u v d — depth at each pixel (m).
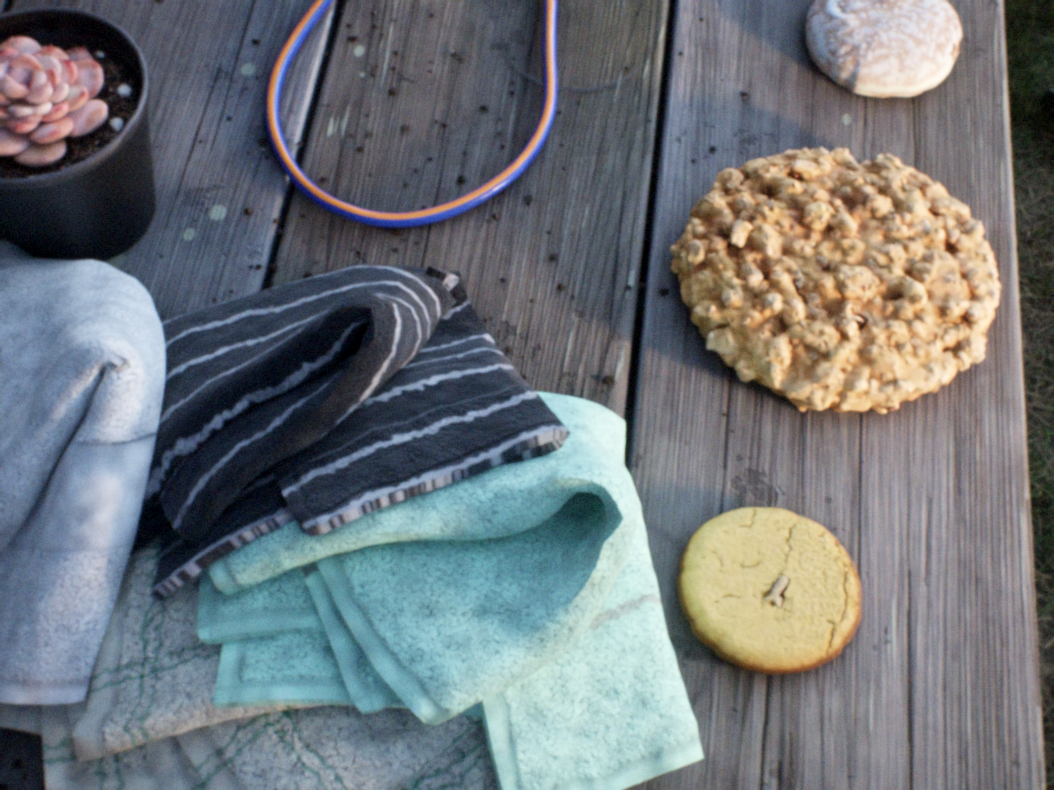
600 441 0.487
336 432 0.471
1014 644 0.500
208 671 0.460
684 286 0.564
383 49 0.644
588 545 0.446
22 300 0.542
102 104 0.534
